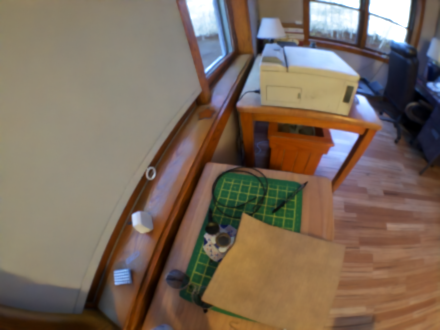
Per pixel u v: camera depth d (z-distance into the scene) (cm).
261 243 32.0
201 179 47.1
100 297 25.8
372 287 56.1
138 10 23.4
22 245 10.1
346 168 77.5
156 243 34.7
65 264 17.5
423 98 89.2
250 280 27.6
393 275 53.2
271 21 85.0
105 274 30.1
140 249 34.1
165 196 42.9
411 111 82.3
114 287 27.9
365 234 80.4
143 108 35.7
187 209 41.8
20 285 7.2
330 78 44.6
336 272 24.1
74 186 21.1
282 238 31.9
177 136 58.7
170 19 34.4
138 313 24.4
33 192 13.4
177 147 54.7
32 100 11.3
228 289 26.6
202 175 48.0
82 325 14.5
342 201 101.0
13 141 9.6
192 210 41.4
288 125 95.9
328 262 26.0
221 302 24.7
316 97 53.3
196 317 24.5
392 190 90.8
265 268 28.7
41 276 11.9
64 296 15.0
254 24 127.3
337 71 41.5
